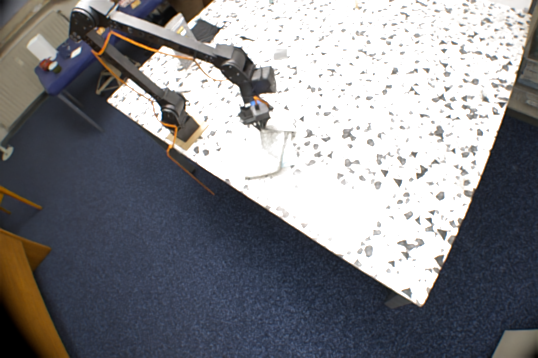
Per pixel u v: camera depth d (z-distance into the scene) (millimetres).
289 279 1502
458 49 1001
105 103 2811
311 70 1127
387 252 713
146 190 2067
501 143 1587
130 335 1529
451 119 862
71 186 2305
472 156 784
